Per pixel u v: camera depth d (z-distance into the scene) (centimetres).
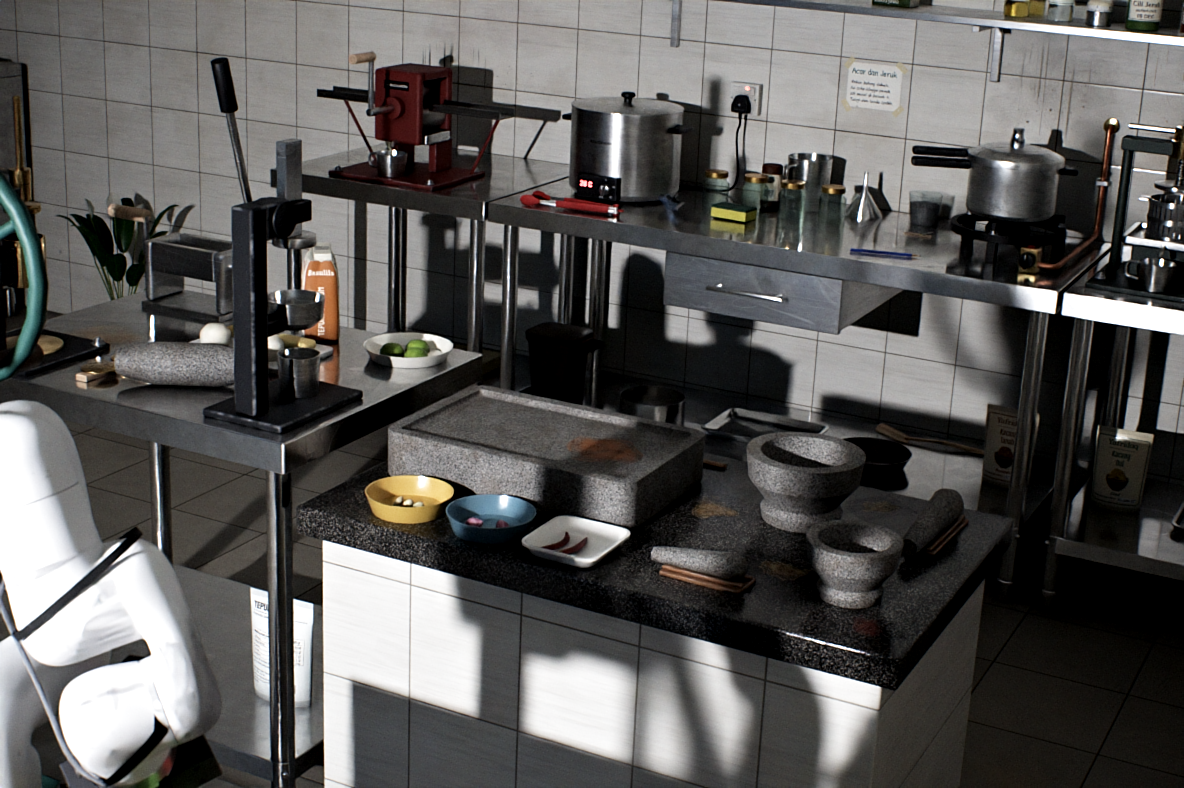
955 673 277.8
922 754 267.3
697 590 250.6
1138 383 448.6
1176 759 349.1
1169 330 381.0
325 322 324.2
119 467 477.3
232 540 433.1
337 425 284.6
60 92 593.6
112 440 497.4
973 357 467.5
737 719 249.9
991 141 450.7
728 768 252.7
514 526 262.2
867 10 432.4
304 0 538.1
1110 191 439.8
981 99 449.1
